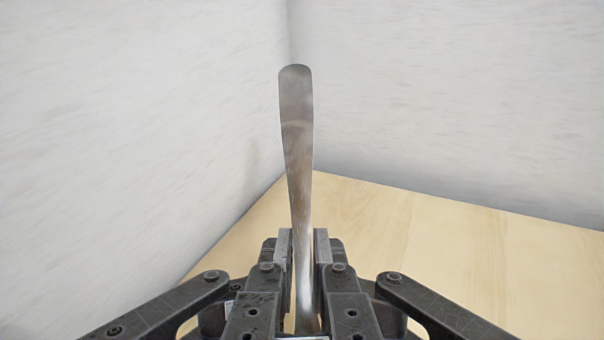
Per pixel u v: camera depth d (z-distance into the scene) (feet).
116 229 0.795
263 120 1.307
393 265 1.016
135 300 0.888
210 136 1.042
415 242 1.093
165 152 0.890
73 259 0.710
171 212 0.951
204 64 0.959
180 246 1.011
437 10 1.072
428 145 1.320
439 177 1.367
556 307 0.854
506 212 1.191
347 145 1.498
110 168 0.751
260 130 1.301
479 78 1.114
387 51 1.211
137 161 0.814
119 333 0.270
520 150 1.167
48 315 0.680
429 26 1.106
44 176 0.627
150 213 0.882
